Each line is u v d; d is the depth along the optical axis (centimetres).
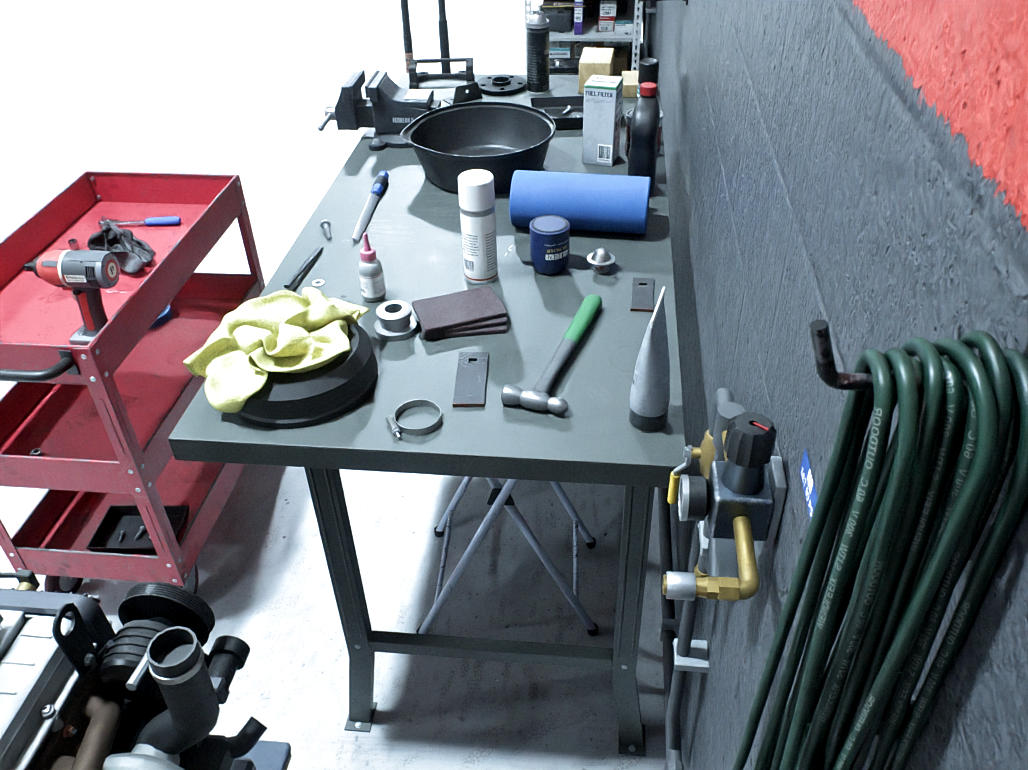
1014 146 40.4
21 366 161.8
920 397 37.7
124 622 127.2
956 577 40.7
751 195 115.2
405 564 221.1
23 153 441.9
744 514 86.7
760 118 110.9
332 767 178.5
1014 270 39.8
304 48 575.1
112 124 471.7
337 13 642.8
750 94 120.0
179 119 475.6
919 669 44.9
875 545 40.3
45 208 205.2
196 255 196.9
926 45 52.5
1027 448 36.0
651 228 181.1
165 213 219.2
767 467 89.4
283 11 650.4
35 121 477.8
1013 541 38.7
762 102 110.0
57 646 116.3
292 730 185.3
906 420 36.6
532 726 184.9
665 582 80.5
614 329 151.6
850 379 38.6
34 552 196.3
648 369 121.6
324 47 575.9
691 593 79.8
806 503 77.2
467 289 163.3
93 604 121.8
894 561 41.3
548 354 146.1
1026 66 39.6
